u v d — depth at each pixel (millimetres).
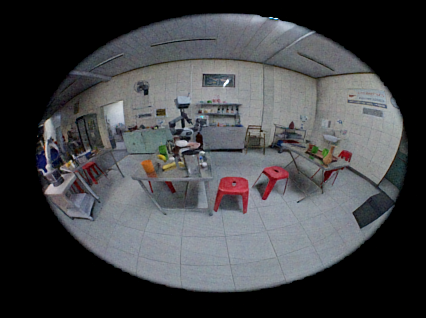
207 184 794
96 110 2152
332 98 2002
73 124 2075
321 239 507
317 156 1084
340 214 755
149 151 2718
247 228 878
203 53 1586
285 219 938
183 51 1372
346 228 485
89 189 835
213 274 298
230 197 1382
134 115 2514
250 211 1125
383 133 770
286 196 1332
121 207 964
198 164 757
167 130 2633
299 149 1335
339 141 2191
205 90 2451
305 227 754
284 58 1493
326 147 2710
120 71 1544
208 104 2661
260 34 646
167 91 2345
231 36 821
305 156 1106
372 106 843
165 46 990
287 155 2818
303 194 1323
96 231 417
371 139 1151
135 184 1502
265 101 2650
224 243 694
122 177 1638
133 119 2604
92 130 2207
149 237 648
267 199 1312
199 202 1277
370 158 1205
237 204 1251
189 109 2683
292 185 1566
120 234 553
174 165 879
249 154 2872
